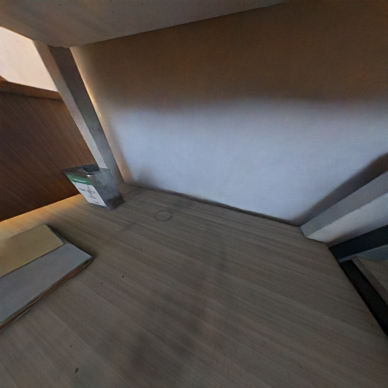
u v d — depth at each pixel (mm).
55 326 159
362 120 216
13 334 151
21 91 316
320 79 204
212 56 232
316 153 271
